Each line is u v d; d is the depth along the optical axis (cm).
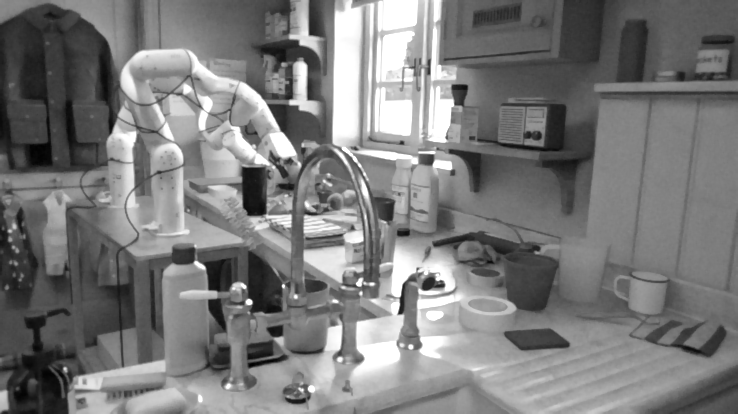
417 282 100.0
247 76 326.1
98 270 304.1
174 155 184.7
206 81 187.4
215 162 300.0
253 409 82.4
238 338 86.5
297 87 287.8
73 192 298.9
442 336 110.7
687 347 108.1
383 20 279.4
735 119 116.8
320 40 283.9
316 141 304.9
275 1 327.2
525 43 151.6
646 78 139.4
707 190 122.6
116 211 228.4
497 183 187.0
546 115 146.4
